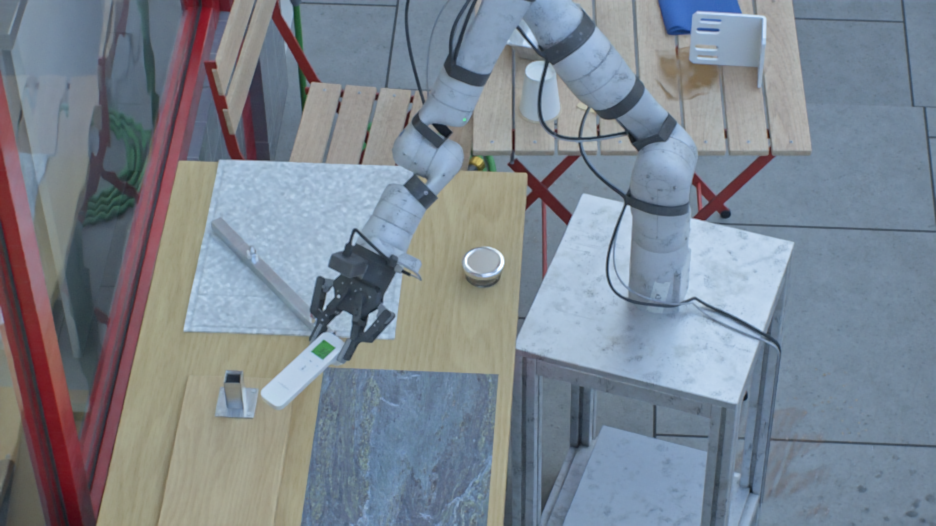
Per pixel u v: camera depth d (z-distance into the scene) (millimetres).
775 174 5057
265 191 3884
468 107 3404
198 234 3819
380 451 3486
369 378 3590
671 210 3546
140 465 3474
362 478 3450
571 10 3415
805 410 4579
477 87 3392
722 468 3705
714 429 3645
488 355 3621
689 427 4552
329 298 3707
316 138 4494
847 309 4770
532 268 4866
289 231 3816
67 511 3520
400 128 4511
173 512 3385
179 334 3662
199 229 3828
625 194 3572
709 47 4259
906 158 5088
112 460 3482
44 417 3356
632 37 4282
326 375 3595
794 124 4108
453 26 3319
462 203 3862
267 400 3376
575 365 3652
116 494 3435
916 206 4981
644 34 4287
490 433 3508
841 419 4561
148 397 3569
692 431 4545
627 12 4333
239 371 3496
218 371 3605
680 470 4156
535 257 4888
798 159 5090
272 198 3871
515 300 3704
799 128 4100
